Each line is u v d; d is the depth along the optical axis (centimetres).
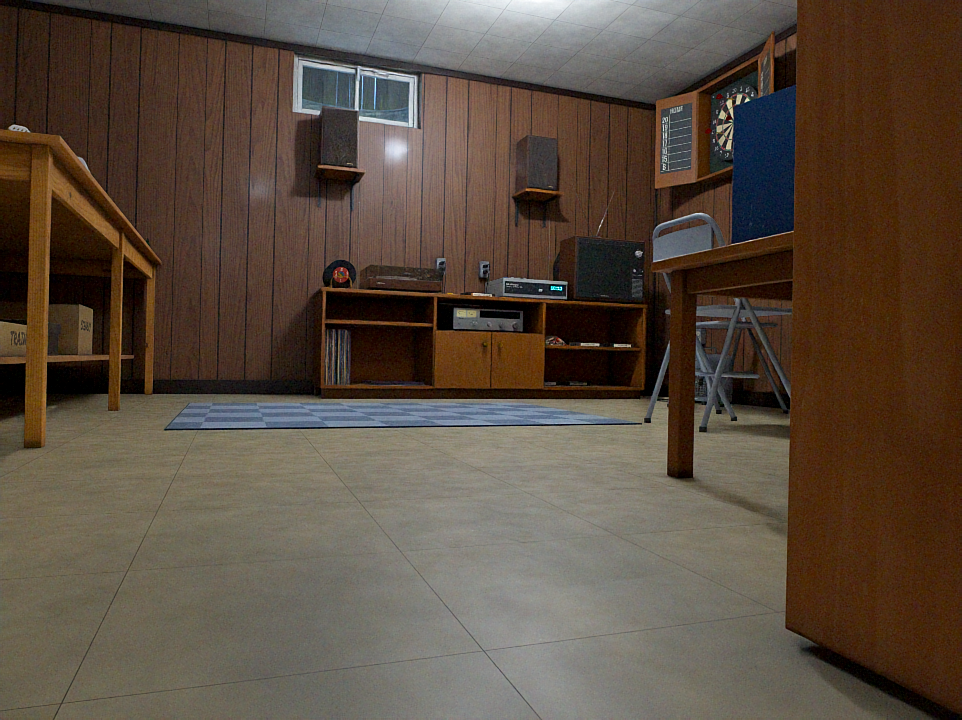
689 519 106.5
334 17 387.3
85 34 383.9
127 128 391.3
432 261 452.1
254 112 414.4
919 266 48.6
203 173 405.0
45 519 97.2
